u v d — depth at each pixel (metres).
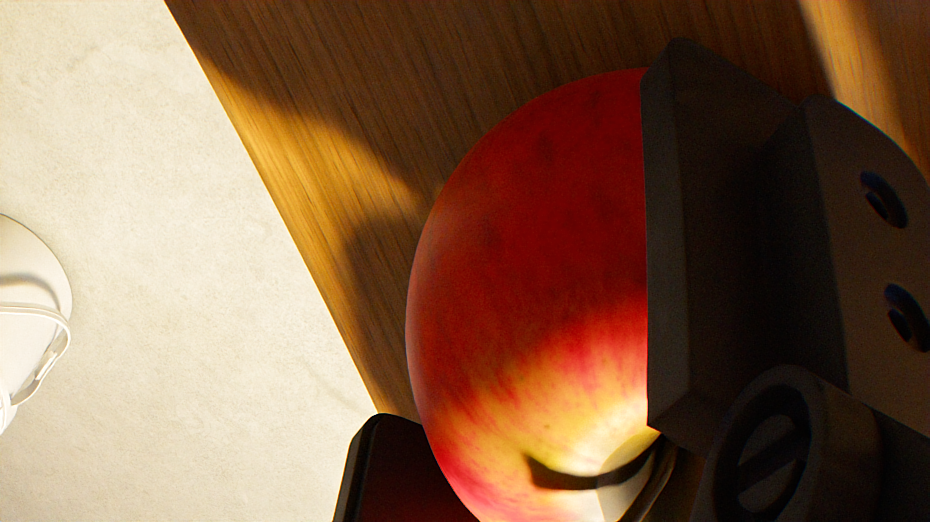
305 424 1.316
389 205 0.160
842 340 0.055
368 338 0.183
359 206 0.163
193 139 1.071
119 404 1.464
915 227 0.064
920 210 0.065
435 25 0.133
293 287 1.161
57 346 1.322
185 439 1.452
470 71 0.136
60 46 1.053
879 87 0.103
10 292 1.242
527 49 0.128
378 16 0.136
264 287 1.181
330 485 1.378
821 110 0.066
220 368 1.315
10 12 1.045
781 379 0.053
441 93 0.141
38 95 1.119
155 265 1.236
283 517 1.475
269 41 0.148
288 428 1.337
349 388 1.234
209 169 1.092
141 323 1.323
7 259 1.253
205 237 1.167
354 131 0.153
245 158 1.059
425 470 0.138
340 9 0.138
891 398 0.055
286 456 1.378
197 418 1.407
